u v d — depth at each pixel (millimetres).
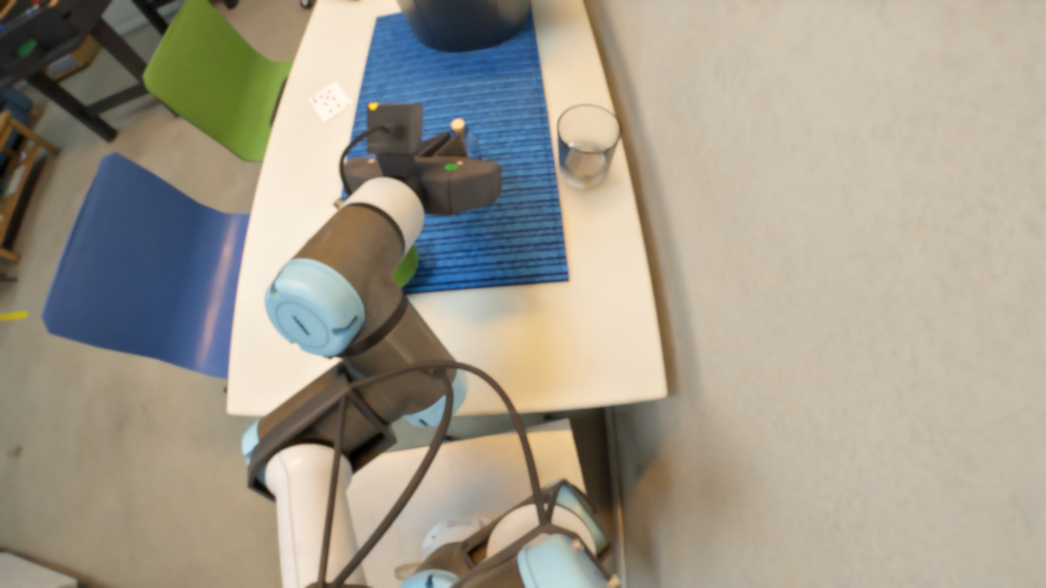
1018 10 79
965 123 113
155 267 710
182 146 1641
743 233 340
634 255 531
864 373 194
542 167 575
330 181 596
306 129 637
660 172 554
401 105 297
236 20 1975
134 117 1781
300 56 709
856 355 201
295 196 592
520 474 520
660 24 451
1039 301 91
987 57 96
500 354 500
